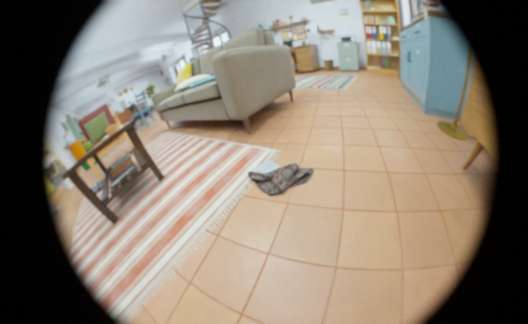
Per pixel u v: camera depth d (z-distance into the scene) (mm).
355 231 384
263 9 3297
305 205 516
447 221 262
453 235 218
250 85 920
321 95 1561
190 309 255
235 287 318
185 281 332
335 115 1064
